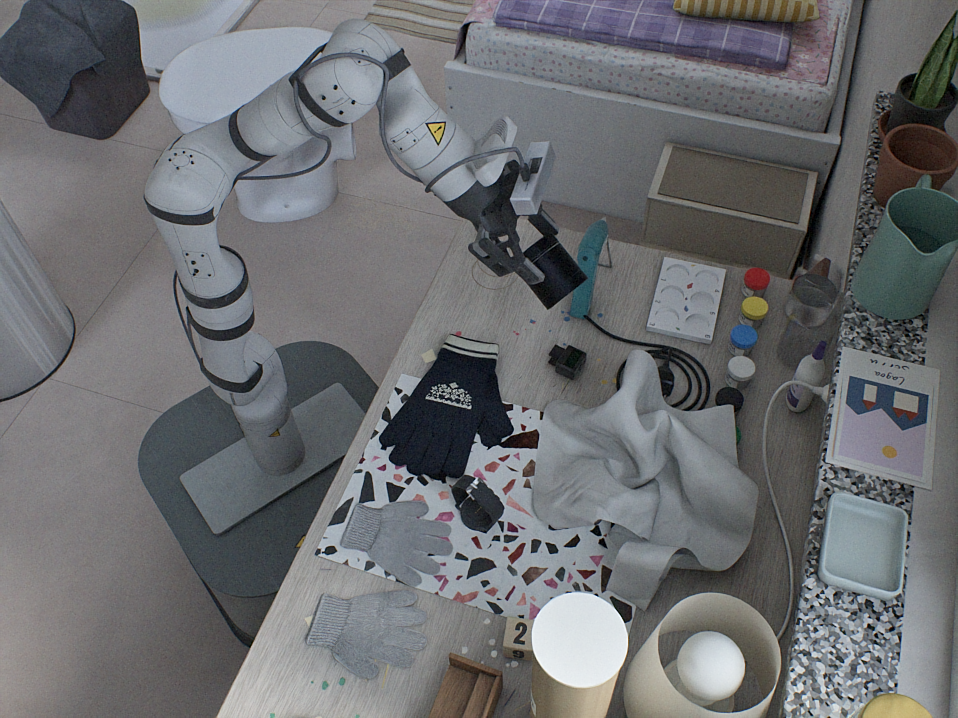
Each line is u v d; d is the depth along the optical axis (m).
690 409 1.262
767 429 1.242
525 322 1.361
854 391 0.960
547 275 1.103
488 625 1.094
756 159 2.206
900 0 1.766
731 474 1.095
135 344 2.293
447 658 1.072
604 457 1.208
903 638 0.811
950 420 0.941
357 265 2.429
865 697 0.782
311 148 2.433
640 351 1.164
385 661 1.069
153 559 1.953
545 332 1.349
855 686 0.788
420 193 2.582
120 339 2.304
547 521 1.149
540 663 0.723
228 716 1.040
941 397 0.958
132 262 2.457
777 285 1.390
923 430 0.930
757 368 1.301
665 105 2.193
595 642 0.731
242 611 1.666
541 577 1.126
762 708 0.787
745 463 1.213
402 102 0.979
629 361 1.158
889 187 1.089
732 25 2.166
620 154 2.331
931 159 1.107
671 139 2.243
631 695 0.880
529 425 1.254
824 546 0.843
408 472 1.216
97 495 2.047
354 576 1.134
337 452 1.738
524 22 2.214
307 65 0.927
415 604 1.111
